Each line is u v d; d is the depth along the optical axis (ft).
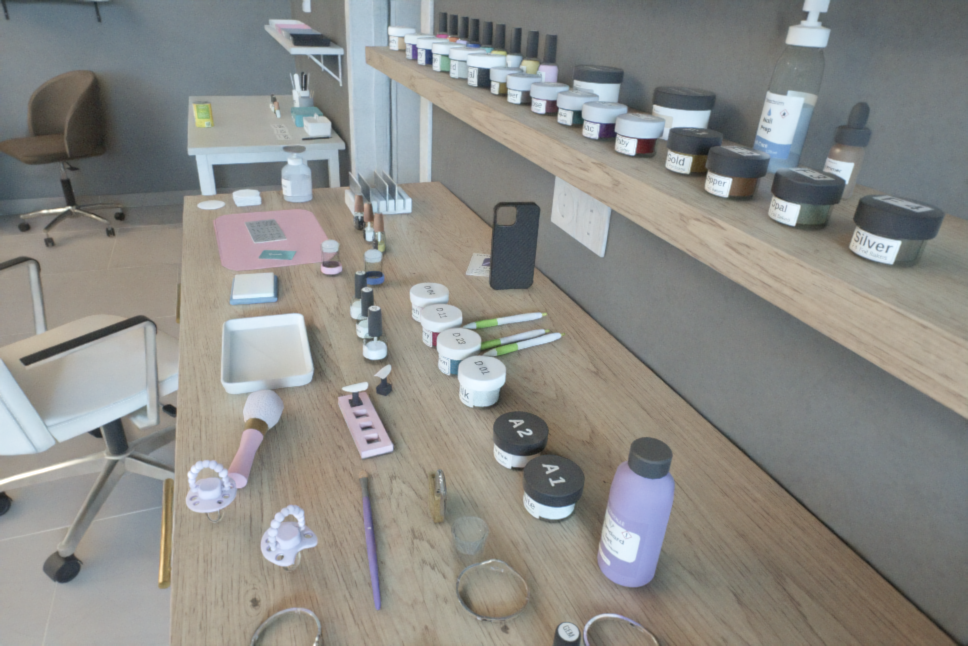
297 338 2.962
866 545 2.012
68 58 12.022
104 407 5.079
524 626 1.717
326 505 2.068
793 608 1.812
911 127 1.713
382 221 3.853
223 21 12.656
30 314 9.310
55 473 6.019
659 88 2.292
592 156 2.002
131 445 6.234
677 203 1.638
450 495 2.136
